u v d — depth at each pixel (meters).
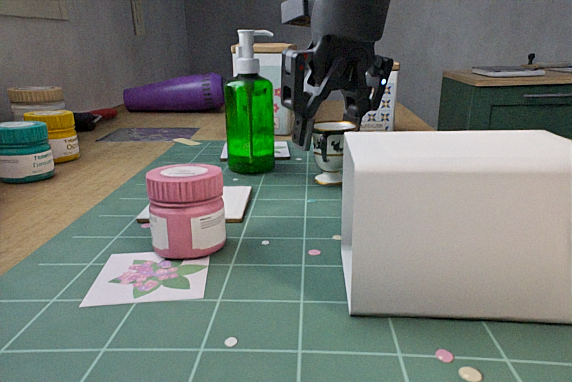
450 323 0.284
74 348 0.266
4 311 0.304
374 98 0.550
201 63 1.952
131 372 0.246
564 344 0.267
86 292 0.322
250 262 0.360
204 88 1.044
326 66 0.495
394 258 0.274
